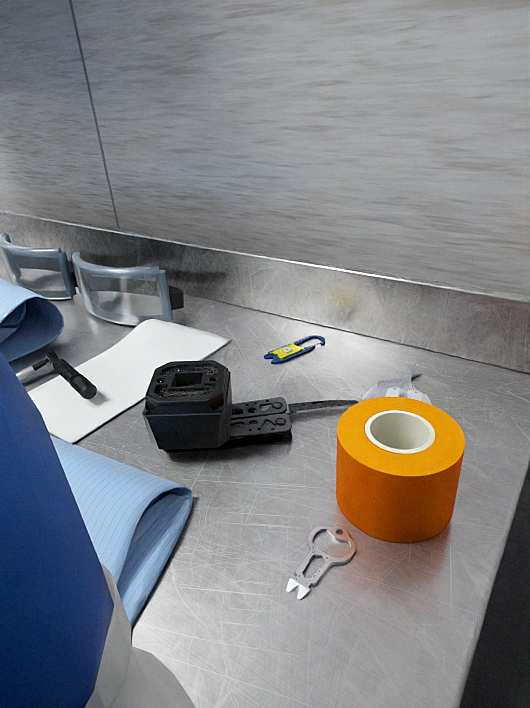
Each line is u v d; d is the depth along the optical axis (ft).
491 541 1.145
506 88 1.591
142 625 1.019
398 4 1.650
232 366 1.859
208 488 1.333
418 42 1.666
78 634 0.201
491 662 2.802
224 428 1.380
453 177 1.789
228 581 1.092
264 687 0.907
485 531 1.169
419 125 1.774
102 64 2.427
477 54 1.593
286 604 1.040
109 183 2.776
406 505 1.090
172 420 1.349
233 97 2.122
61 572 0.195
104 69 2.434
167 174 2.511
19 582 0.186
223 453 1.448
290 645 0.968
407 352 1.877
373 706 0.872
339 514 1.233
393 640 0.966
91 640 0.205
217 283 2.320
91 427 1.578
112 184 2.760
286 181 2.161
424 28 1.640
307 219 2.187
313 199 2.129
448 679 0.903
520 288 1.833
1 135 3.102
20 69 2.751
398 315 1.879
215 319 2.209
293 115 2.012
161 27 2.163
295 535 1.187
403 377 1.709
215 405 1.351
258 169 2.211
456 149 1.744
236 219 2.400
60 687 0.195
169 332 2.042
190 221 2.567
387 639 0.968
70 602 0.198
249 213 2.342
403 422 1.234
